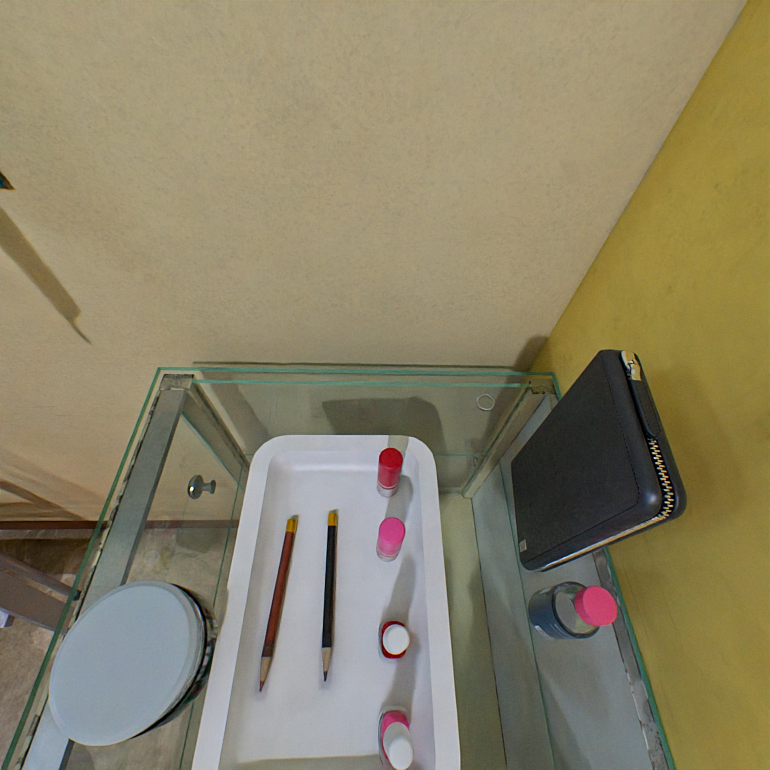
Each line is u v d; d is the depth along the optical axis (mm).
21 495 945
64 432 679
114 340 481
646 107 281
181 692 250
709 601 254
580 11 237
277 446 376
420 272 402
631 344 335
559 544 274
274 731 276
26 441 705
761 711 220
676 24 243
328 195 332
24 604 892
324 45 249
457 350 510
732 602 238
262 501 347
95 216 344
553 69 261
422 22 240
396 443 385
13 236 359
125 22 238
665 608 292
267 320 457
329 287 417
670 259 292
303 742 274
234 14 236
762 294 223
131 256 379
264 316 451
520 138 297
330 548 337
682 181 282
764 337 222
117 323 456
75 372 534
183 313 445
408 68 259
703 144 265
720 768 244
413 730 280
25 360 511
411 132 292
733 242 242
